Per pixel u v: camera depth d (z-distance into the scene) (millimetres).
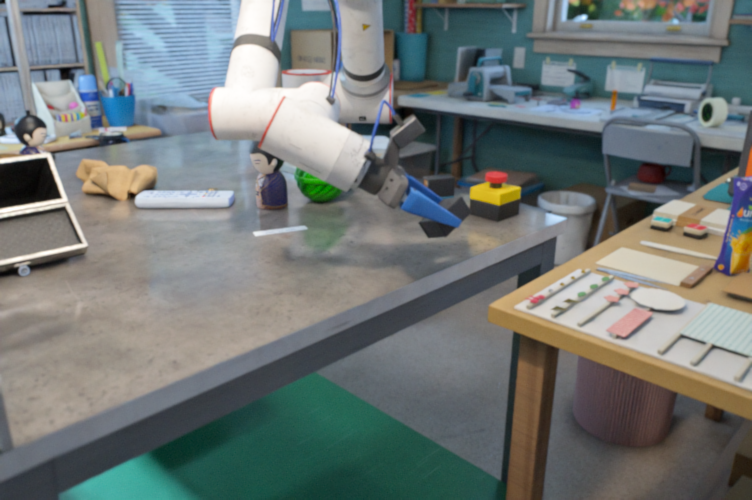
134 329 812
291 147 876
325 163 883
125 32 3006
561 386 2232
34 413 646
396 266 1009
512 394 1361
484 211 1229
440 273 994
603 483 1781
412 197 876
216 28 3353
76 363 735
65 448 631
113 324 824
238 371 760
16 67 2565
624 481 1789
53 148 2251
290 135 869
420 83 4056
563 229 1239
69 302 884
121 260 1029
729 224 1062
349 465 1489
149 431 706
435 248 1083
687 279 1050
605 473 1819
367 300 893
